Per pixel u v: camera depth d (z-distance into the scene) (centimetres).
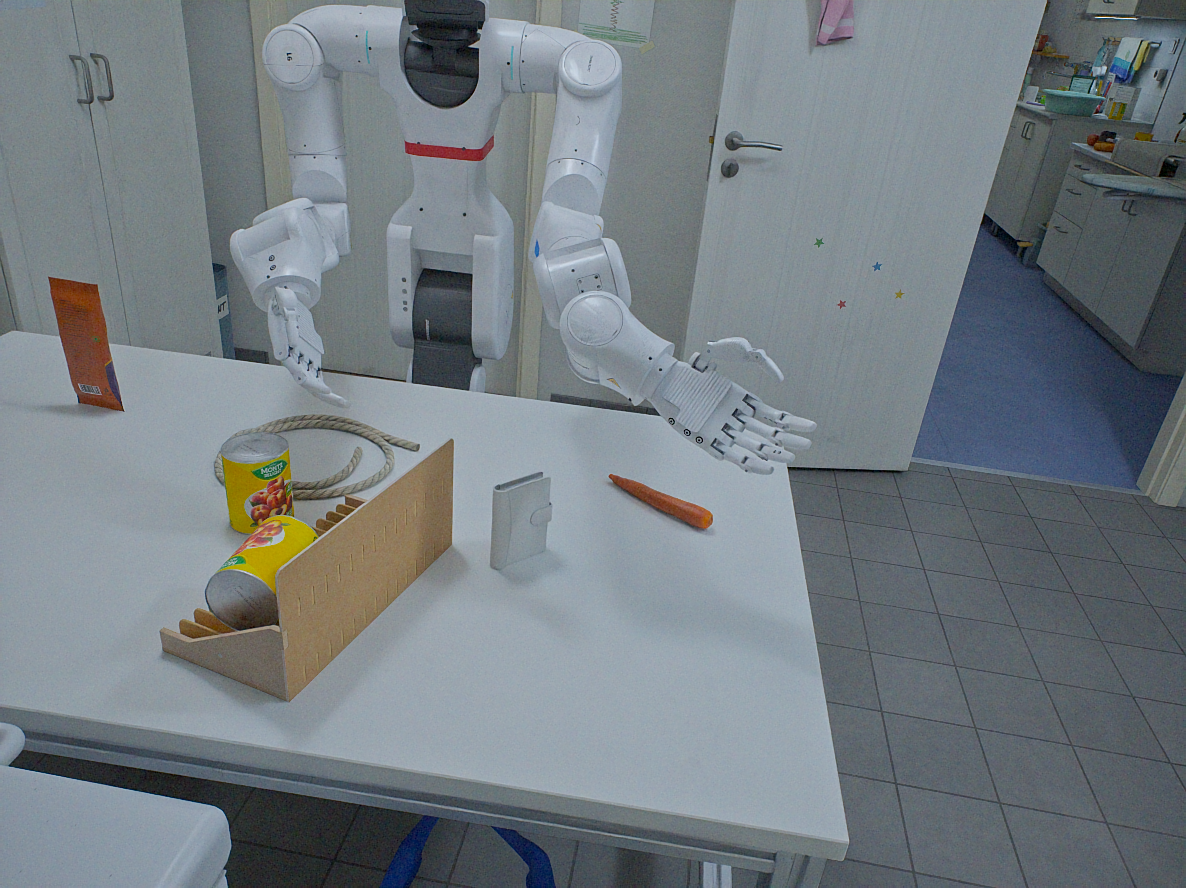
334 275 307.7
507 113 274.0
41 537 101.3
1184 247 377.5
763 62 227.0
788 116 233.9
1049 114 541.6
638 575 104.8
